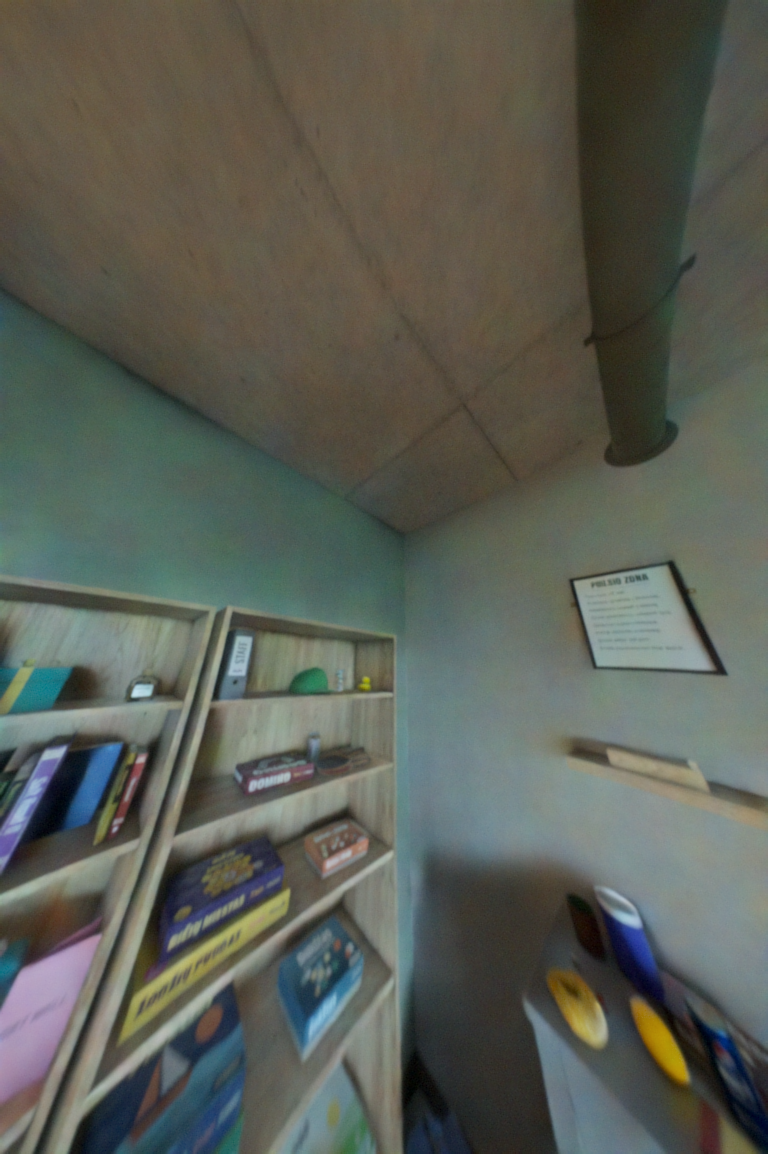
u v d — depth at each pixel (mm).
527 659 1389
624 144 602
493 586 1629
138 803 856
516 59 637
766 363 1111
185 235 836
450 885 1417
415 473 1657
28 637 817
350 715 1510
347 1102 994
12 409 932
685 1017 807
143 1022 655
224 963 739
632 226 679
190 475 1234
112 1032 651
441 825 1513
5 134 764
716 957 898
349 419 1324
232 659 895
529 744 1296
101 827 695
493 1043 1208
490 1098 1198
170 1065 749
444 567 1951
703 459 1135
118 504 1035
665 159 620
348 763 1108
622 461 1315
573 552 1361
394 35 620
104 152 753
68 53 676
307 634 1415
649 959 900
